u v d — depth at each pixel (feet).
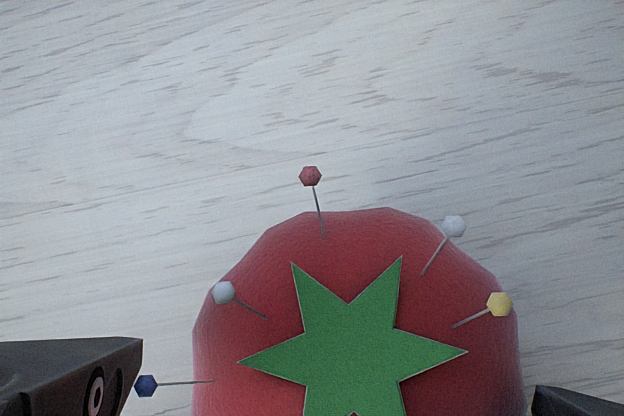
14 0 0.608
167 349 0.514
